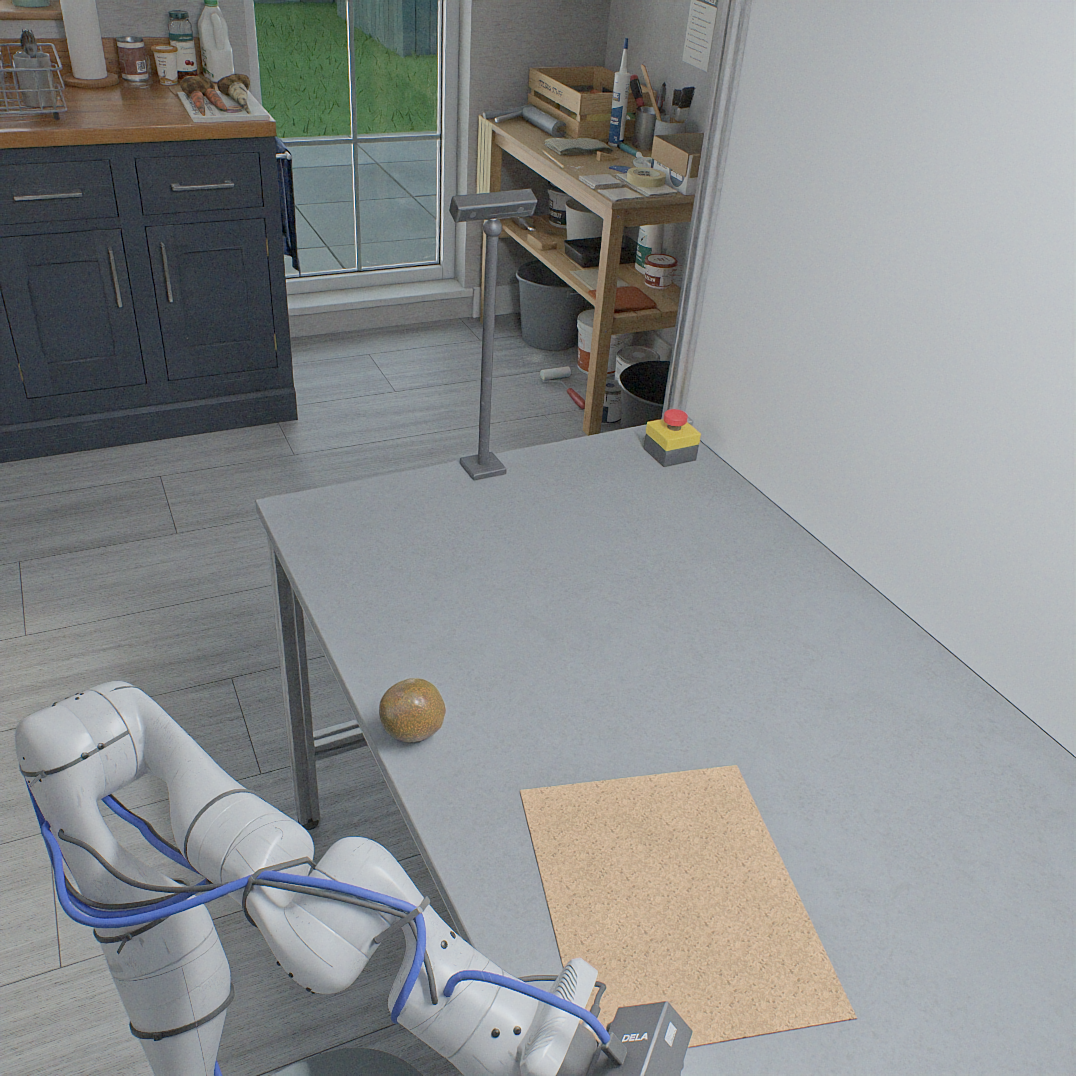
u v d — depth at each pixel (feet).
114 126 8.699
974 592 4.458
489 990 2.384
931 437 4.493
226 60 10.123
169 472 9.904
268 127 9.178
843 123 4.571
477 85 11.789
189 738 2.892
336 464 10.218
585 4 11.793
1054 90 3.649
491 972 2.426
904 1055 3.097
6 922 5.933
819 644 4.639
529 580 4.886
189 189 9.154
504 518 5.298
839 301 4.824
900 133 4.299
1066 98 3.615
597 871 3.555
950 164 4.108
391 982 5.784
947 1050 3.118
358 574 4.839
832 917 3.475
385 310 12.839
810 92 4.711
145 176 9.058
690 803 3.828
